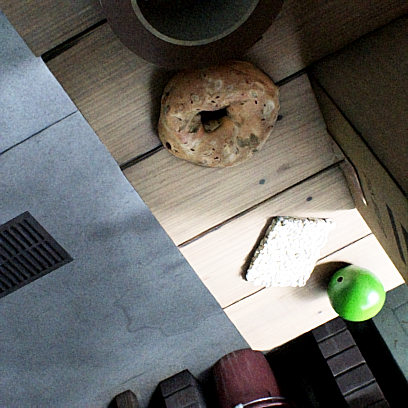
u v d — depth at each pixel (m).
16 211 1.597
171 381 2.277
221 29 0.388
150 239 1.793
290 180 0.555
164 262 1.872
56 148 1.504
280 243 0.595
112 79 0.442
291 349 2.394
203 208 0.549
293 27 0.452
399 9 0.466
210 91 0.435
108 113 0.459
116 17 0.360
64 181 1.576
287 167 0.543
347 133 0.446
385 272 0.689
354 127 0.419
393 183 0.383
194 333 2.150
